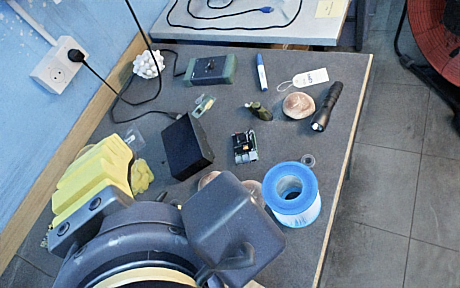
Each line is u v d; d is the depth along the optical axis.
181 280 0.074
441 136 1.391
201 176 0.740
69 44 0.820
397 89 1.585
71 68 0.837
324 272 1.259
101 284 0.071
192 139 0.725
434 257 1.166
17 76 0.757
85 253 0.077
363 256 1.244
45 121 0.840
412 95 1.541
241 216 0.078
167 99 0.919
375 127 1.515
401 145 1.428
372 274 1.202
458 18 1.152
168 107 0.899
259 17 0.950
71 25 0.857
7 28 0.718
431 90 1.522
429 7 1.460
